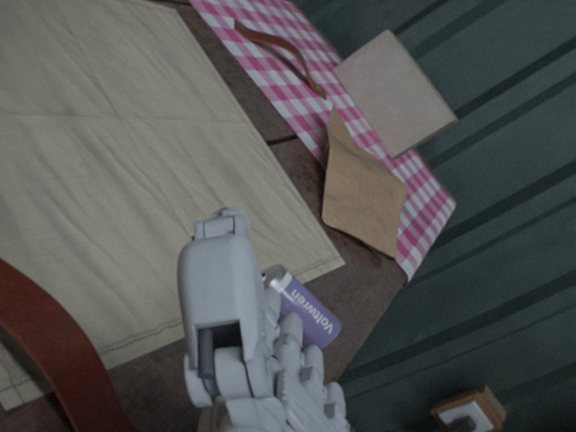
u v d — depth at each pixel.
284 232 0.431
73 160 0.303
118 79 0.382
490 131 0.943
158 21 0.481
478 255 1.028
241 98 0.516
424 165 0.870
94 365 0.217
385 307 0.487
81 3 0.401
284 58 0.673
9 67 0.302
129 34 0.429
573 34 0.841
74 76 0.345
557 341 1.012
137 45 0.429
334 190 0.514
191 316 0.124
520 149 0.939
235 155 0.443
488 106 0.912
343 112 0.718
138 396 0.247
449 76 0.950
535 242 0.977
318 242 0.462
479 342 1.047
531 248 0.983
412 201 0.715
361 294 0.468
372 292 0.485
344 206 0.509
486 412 1.036
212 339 0.128
